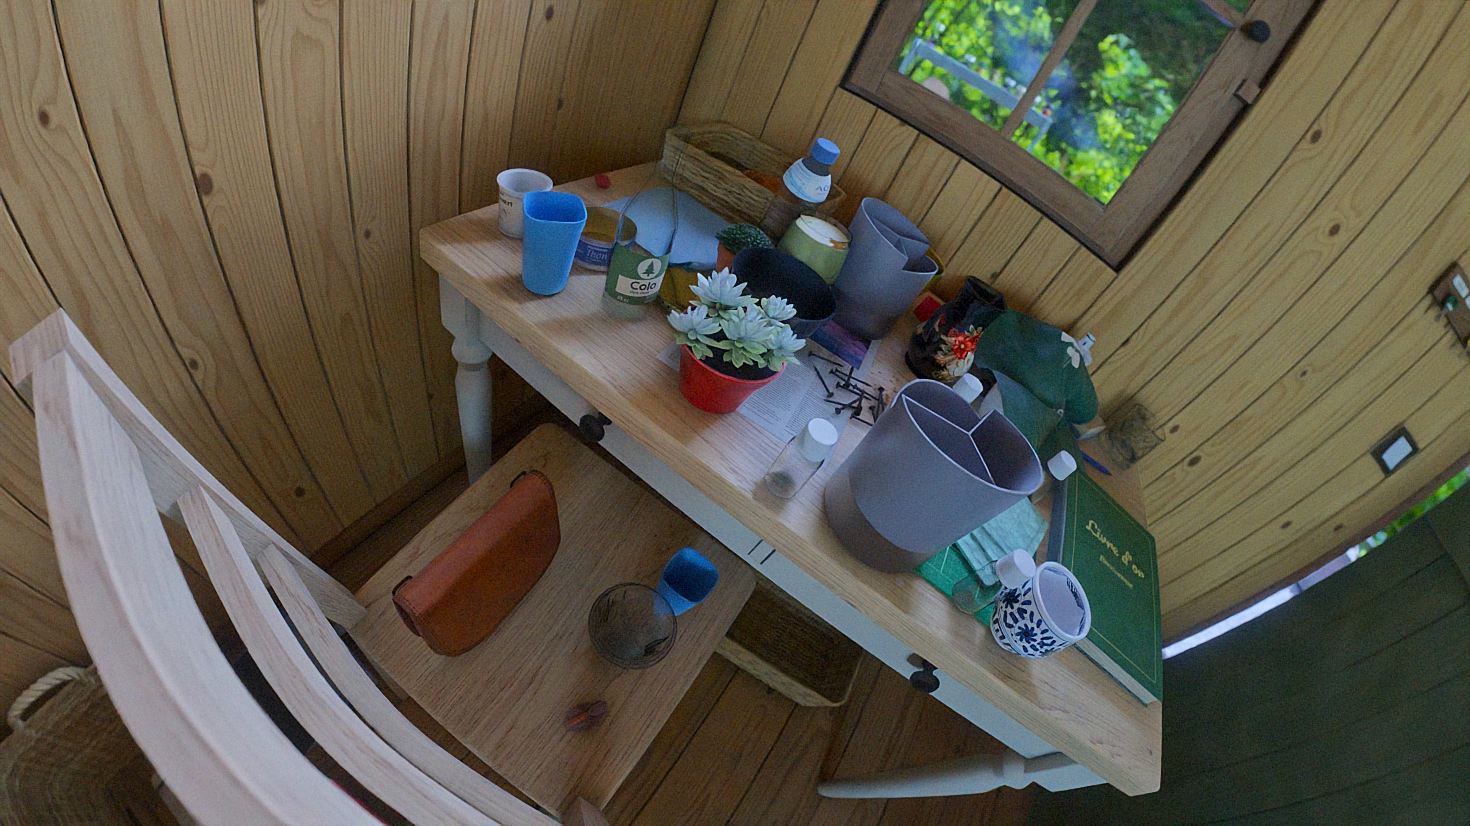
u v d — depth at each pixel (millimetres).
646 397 475
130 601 92
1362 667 427
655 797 814
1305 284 491
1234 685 690
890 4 658
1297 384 557
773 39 789
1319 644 545
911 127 758
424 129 528
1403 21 219
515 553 482
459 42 480
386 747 211
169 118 260
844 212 907
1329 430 540
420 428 910
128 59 197
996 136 690
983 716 486
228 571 200
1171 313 657
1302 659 565
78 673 330
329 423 679
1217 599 804
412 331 741
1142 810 682
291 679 185
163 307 348
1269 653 652
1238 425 654
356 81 408
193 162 304
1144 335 702
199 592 554
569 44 621
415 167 555
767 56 813
